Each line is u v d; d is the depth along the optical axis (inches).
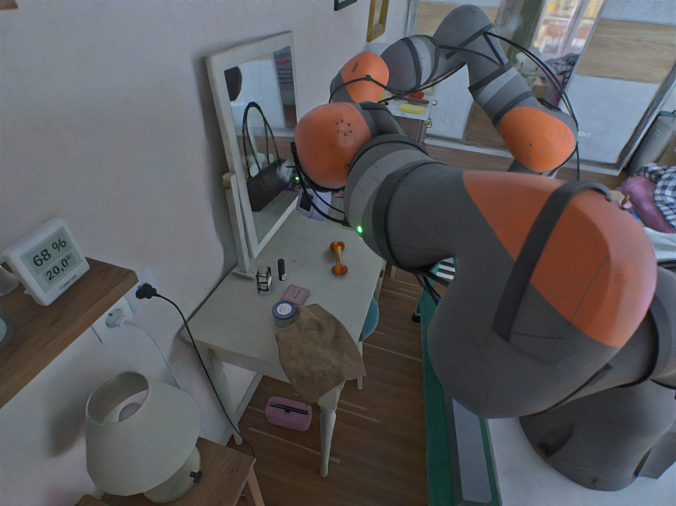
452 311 11.85
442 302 12.73
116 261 26.23
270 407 56.11
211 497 29.70
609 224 9.27
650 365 13.12
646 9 109.70
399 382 64.71
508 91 39.82
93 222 23.58
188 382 40.25
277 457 53.82
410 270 16.53
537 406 11.28
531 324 9.78
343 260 45.54
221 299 39.26
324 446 44.42
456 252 12.66
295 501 49.51
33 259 15.35
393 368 66.92
